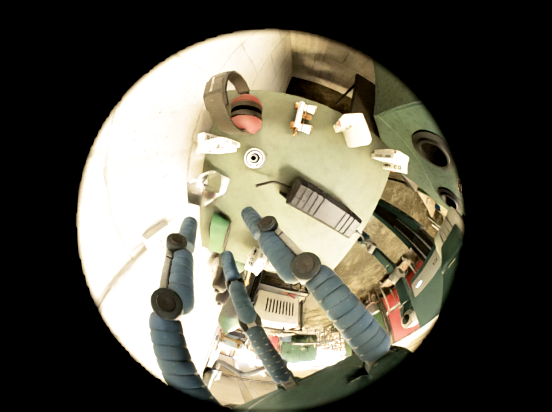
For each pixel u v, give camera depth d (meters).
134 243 0.142
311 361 2.211
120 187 0.082
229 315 0.790
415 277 0.192
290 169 0.292
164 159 0.175
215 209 0.380
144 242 0.173
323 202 0.238
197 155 0.287
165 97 0.068
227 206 0.368
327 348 5.320
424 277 0.132
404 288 0.266
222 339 0.625
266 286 1.084
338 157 0.253
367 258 1.498
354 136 0.172
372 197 0.279
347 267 1.630
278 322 0.834
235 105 0.157
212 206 0.376
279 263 0.060
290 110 0.214
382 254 0.550
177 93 0.085
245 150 0.282
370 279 1.733
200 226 0.426
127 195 0.106
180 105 0.120
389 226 0.583
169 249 0.052
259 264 0.330
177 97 0.094
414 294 0.153
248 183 0.325
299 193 0.240
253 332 0.063
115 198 0.075
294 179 0.302
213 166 0.313
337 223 0.256
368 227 1.268
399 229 0.471
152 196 0.180
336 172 0.273
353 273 1.684
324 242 0.377
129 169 0.091
